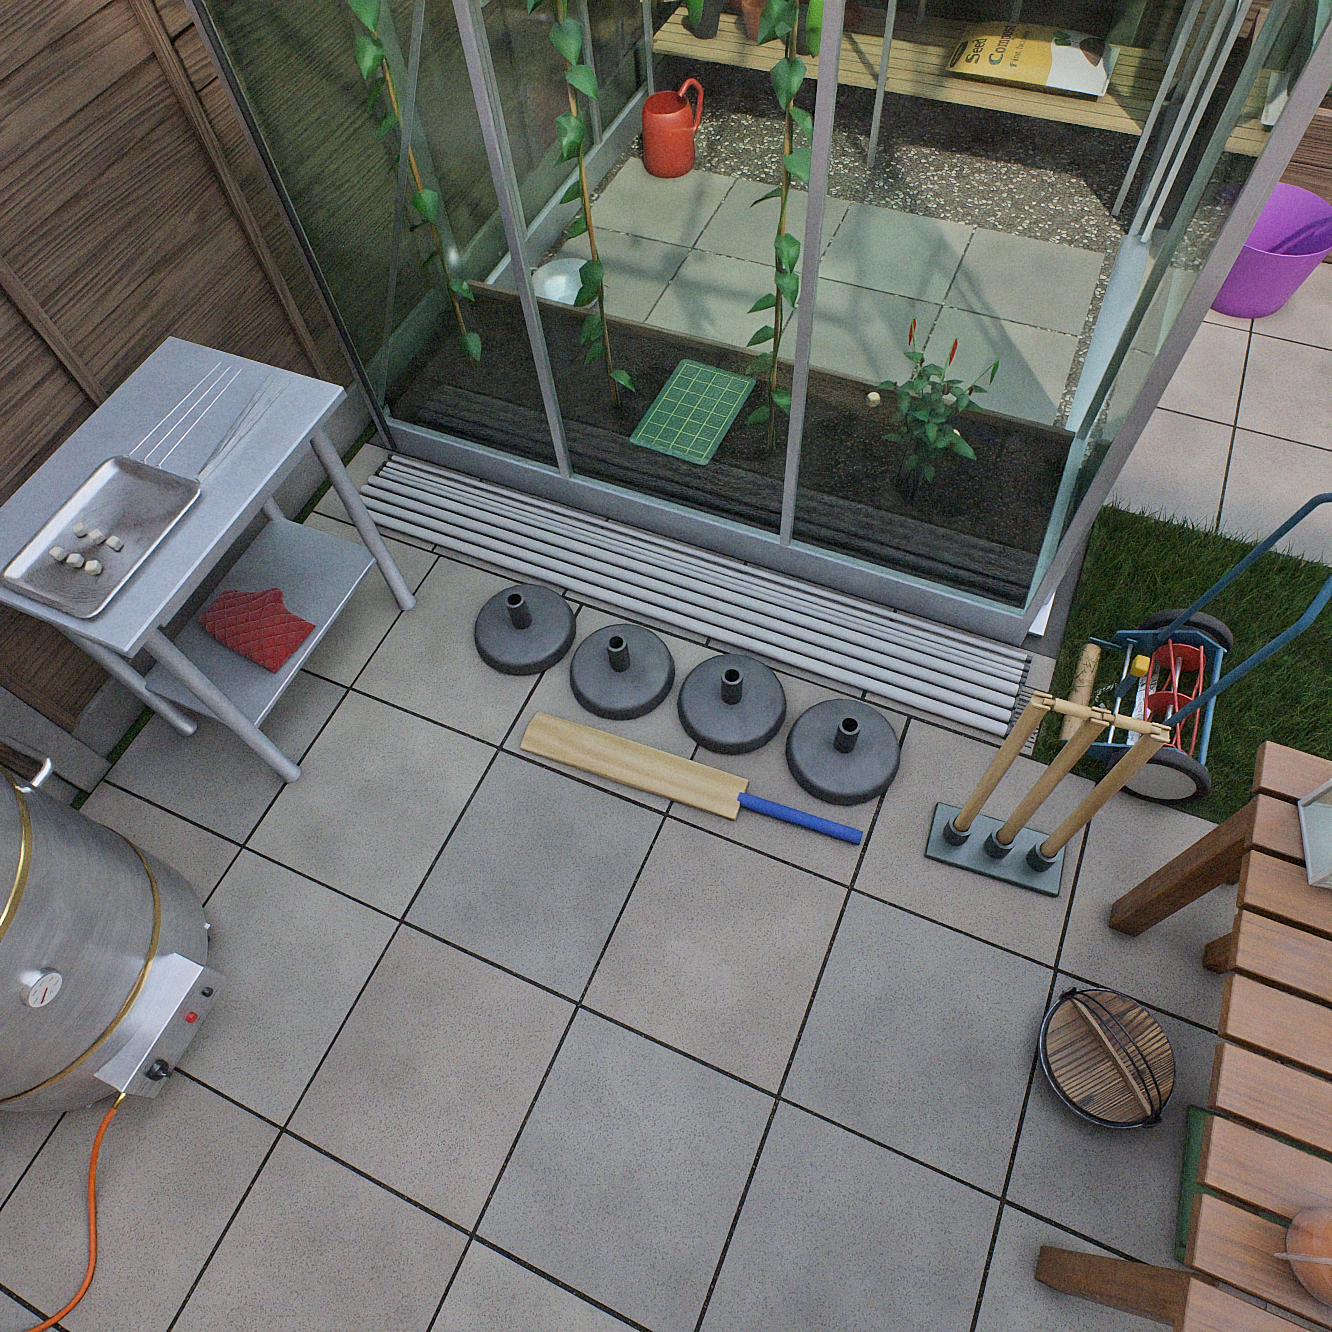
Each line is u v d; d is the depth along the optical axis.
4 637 1.995
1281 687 2.210
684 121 3.308
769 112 3.659
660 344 2.716
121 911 1.704
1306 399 2.717
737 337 2.998
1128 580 2.364
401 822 2.209
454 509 2.669
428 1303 1.712
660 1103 1.864
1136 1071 1.645
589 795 2.215
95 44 1.754
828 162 1.518
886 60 3.095
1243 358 2.817
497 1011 1.974
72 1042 1.642
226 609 2.227
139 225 1.970
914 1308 1.663
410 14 2.498
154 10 1.818
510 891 2.107
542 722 2.290
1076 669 2.277
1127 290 2.999
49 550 1.718
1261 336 2.861
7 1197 1.845
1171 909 1.788
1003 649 2.331
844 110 3.635
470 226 3.083
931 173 3.390
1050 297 3.007
